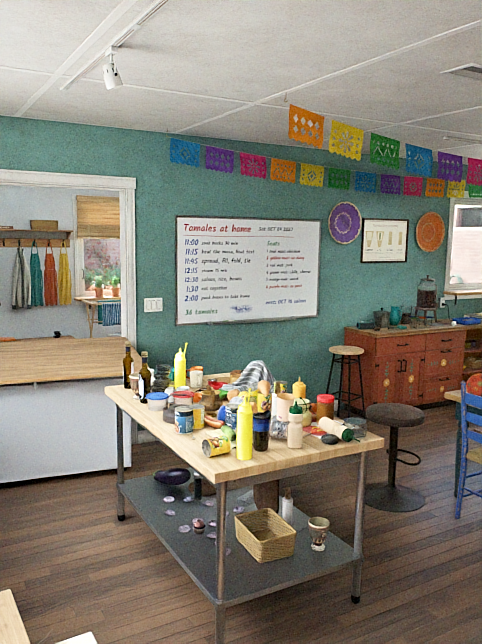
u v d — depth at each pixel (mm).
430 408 6254
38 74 3112
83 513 3805
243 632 2691
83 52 2704
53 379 3779
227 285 5294
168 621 2759
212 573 2716
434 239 6492
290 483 4316
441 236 6511
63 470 4231
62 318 7709
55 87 3387
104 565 3214
